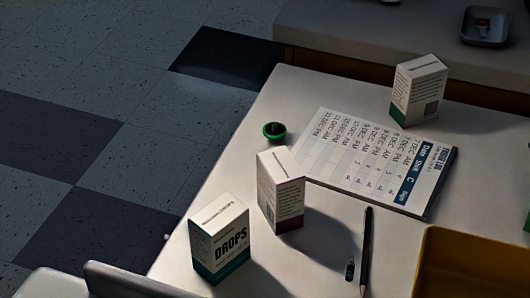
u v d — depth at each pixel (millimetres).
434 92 1037
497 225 928
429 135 1053
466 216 939
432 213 943
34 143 2283
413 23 1168
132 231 2015
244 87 2483
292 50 1205
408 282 864
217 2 2880
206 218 815
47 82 2509
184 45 2668
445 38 1136
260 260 889
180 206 2081
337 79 1152
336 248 901
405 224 929
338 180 975
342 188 964
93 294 623
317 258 890
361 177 979
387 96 1120
